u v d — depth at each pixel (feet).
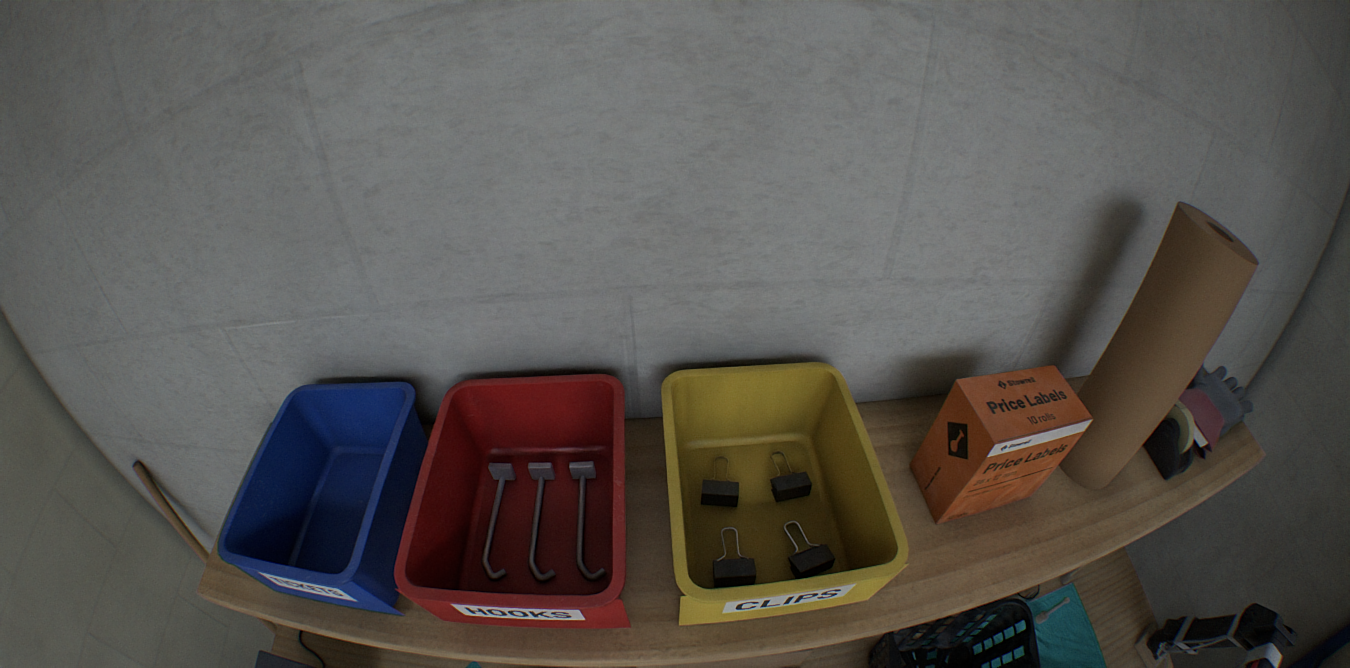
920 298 1.336
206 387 1.436
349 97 0.866
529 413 1.401
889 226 1.173
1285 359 1.638
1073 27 0.759
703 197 1.110
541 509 1.338
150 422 1.587
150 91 0.697
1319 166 0.734
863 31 0.846
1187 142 0.902
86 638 1.201
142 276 1.062
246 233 1.044
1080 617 2.184
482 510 1.330
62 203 0.783
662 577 1.193
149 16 0.563
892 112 0.968
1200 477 1.145
